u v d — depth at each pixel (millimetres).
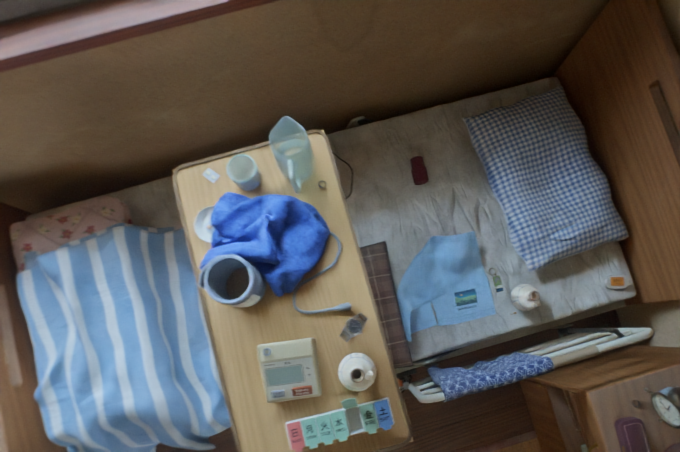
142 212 1448
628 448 1116
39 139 1208
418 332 1411
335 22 1090
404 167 1478
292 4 993
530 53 1500
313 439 982
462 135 1497
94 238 1295
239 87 1241
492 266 1441
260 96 1314
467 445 1744
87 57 972
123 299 1266
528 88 1524
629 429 1122
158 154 1473
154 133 1344
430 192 1469
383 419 990
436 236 1425
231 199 1063
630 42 1207
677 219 1220
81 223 1319
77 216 1325
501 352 1792
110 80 1064
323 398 1023
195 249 1065
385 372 1032
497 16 1246
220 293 986
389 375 1031
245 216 1036
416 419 1755
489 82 1629
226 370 1028
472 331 1412
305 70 1250
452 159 1486
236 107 1334
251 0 926
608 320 1800
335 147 1487
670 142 1172
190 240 1067
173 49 1024
